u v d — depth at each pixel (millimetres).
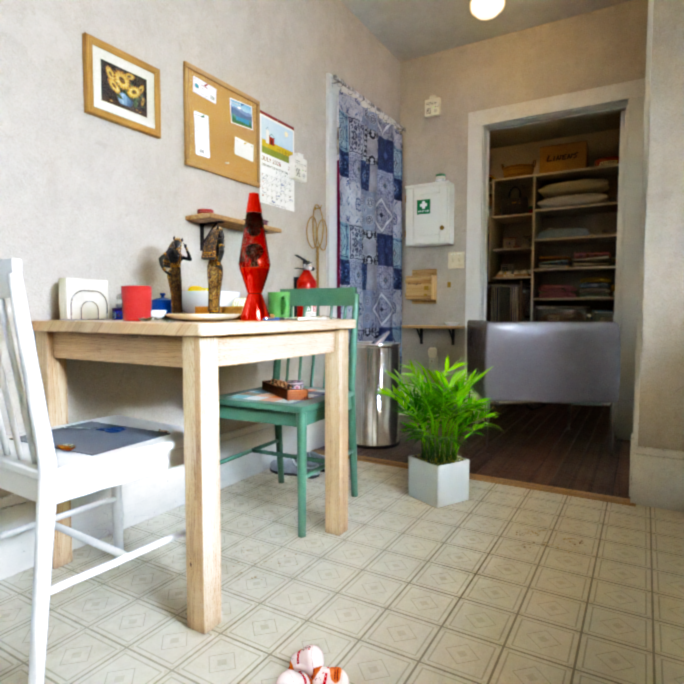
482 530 1846
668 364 2029
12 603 1382
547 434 3296
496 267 5281
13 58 1503
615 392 2759
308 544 1734
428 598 1408
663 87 1991
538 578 1514
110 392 1812
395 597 1413
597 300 5013
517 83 3391
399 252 3721
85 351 1460
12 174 1511
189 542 1256
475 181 3542
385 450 2911
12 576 1523
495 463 2663
